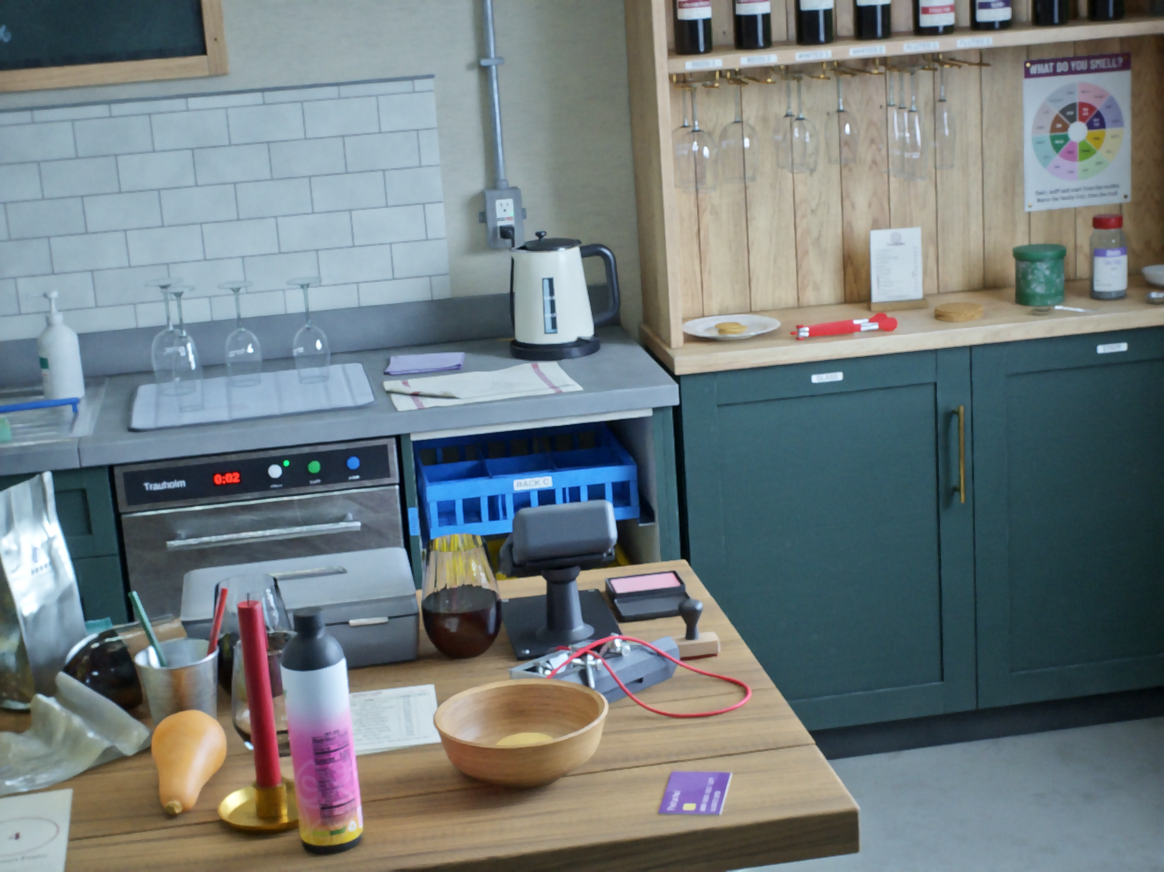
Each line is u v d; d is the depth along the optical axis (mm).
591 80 4112
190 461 3581
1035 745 4225
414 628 2128
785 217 4228
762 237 4230
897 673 4153
